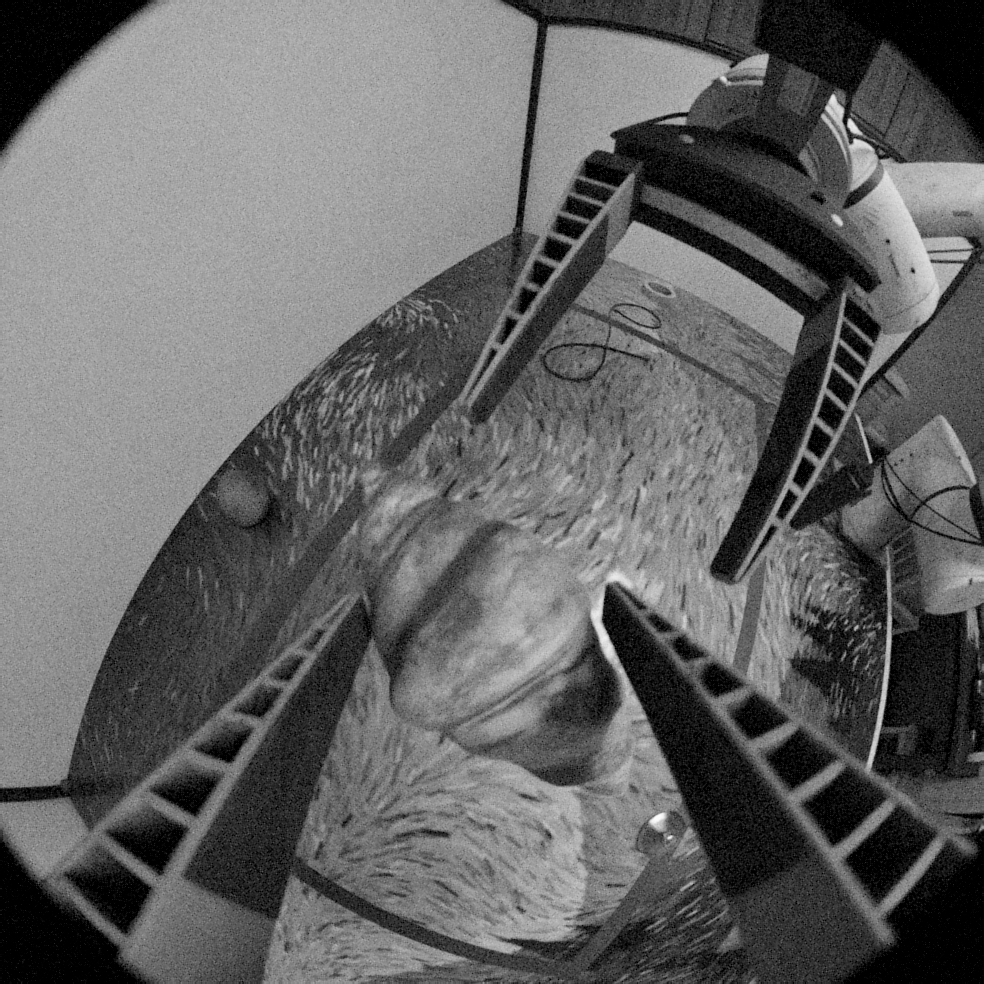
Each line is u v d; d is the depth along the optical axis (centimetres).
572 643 7.4
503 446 46.2
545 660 6.8
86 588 21.8
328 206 34.3
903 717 65.7
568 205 8.5
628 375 55.7
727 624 35.8
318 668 5.7
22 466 10.9
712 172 6.5
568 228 8.5
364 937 13.9
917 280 7.1
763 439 52.1
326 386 50.0
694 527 42.2
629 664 7.1
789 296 8.9
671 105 36.2
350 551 37.8
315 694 5.4
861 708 27.5
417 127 34.9
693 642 5.7
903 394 65.6
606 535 40.9
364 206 39.8
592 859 22.0
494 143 52.4
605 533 41.1
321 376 51.1
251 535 37.4
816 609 36.6
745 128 5.5
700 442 49.8
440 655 6.5
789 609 36.7
